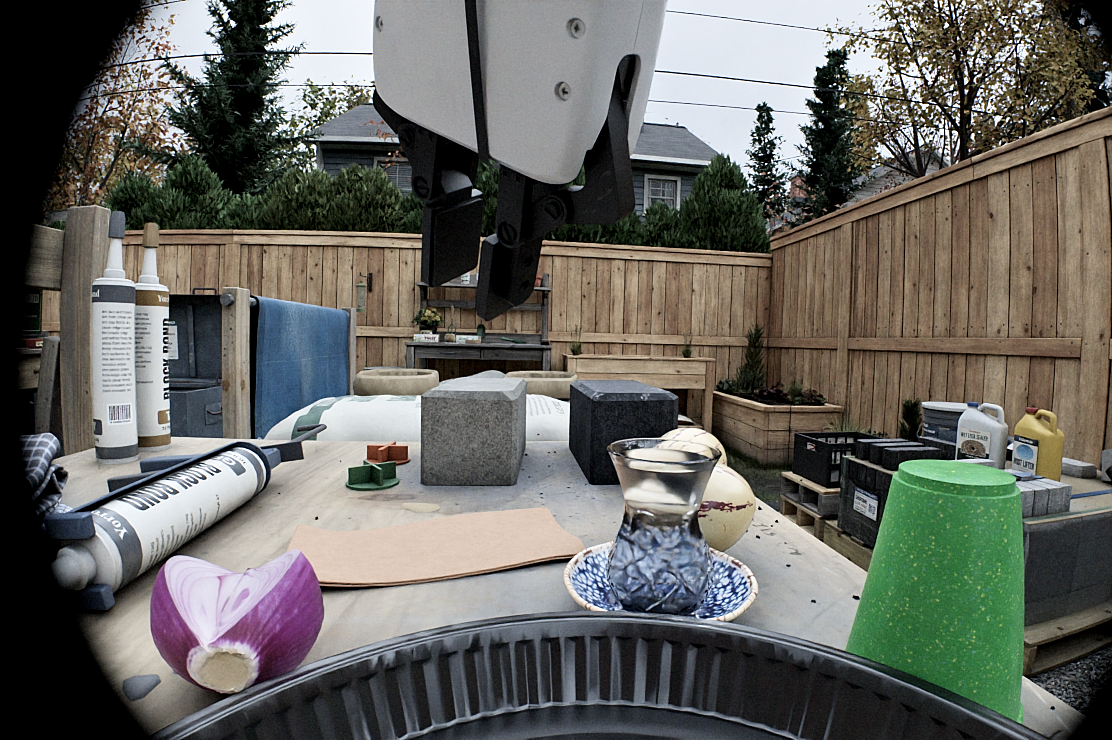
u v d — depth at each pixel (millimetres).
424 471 530
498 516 424
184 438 690
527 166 171
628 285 5023
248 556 333
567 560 360
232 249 4395
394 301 4677
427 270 229
